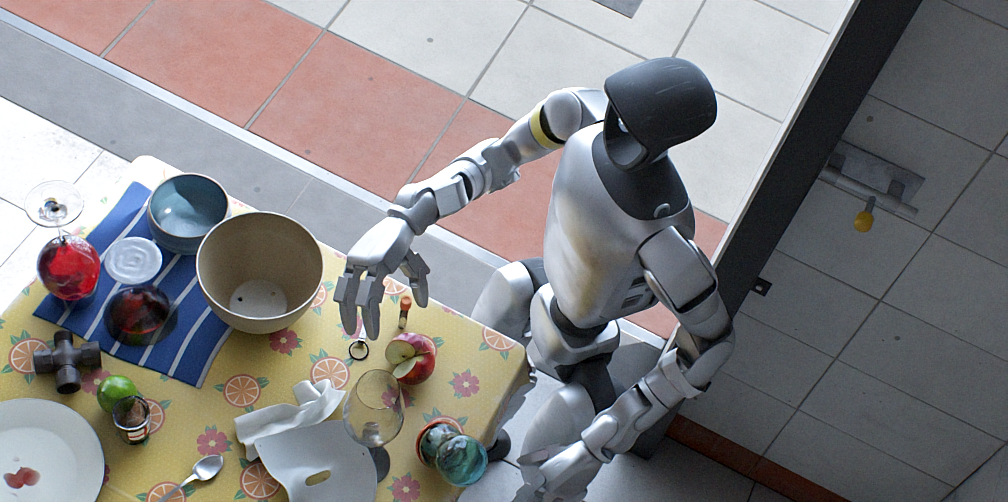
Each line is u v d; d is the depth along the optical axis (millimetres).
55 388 1818
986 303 2057
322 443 1798
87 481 1737
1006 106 1763
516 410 2481
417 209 1756
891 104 1852
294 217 2937
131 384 1791
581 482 1873
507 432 2723
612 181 1694
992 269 1997
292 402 1863
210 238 1865
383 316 1966
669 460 2747
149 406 1825
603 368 2013
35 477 1736
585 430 1863
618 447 1847
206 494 1767
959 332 2134
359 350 1927
